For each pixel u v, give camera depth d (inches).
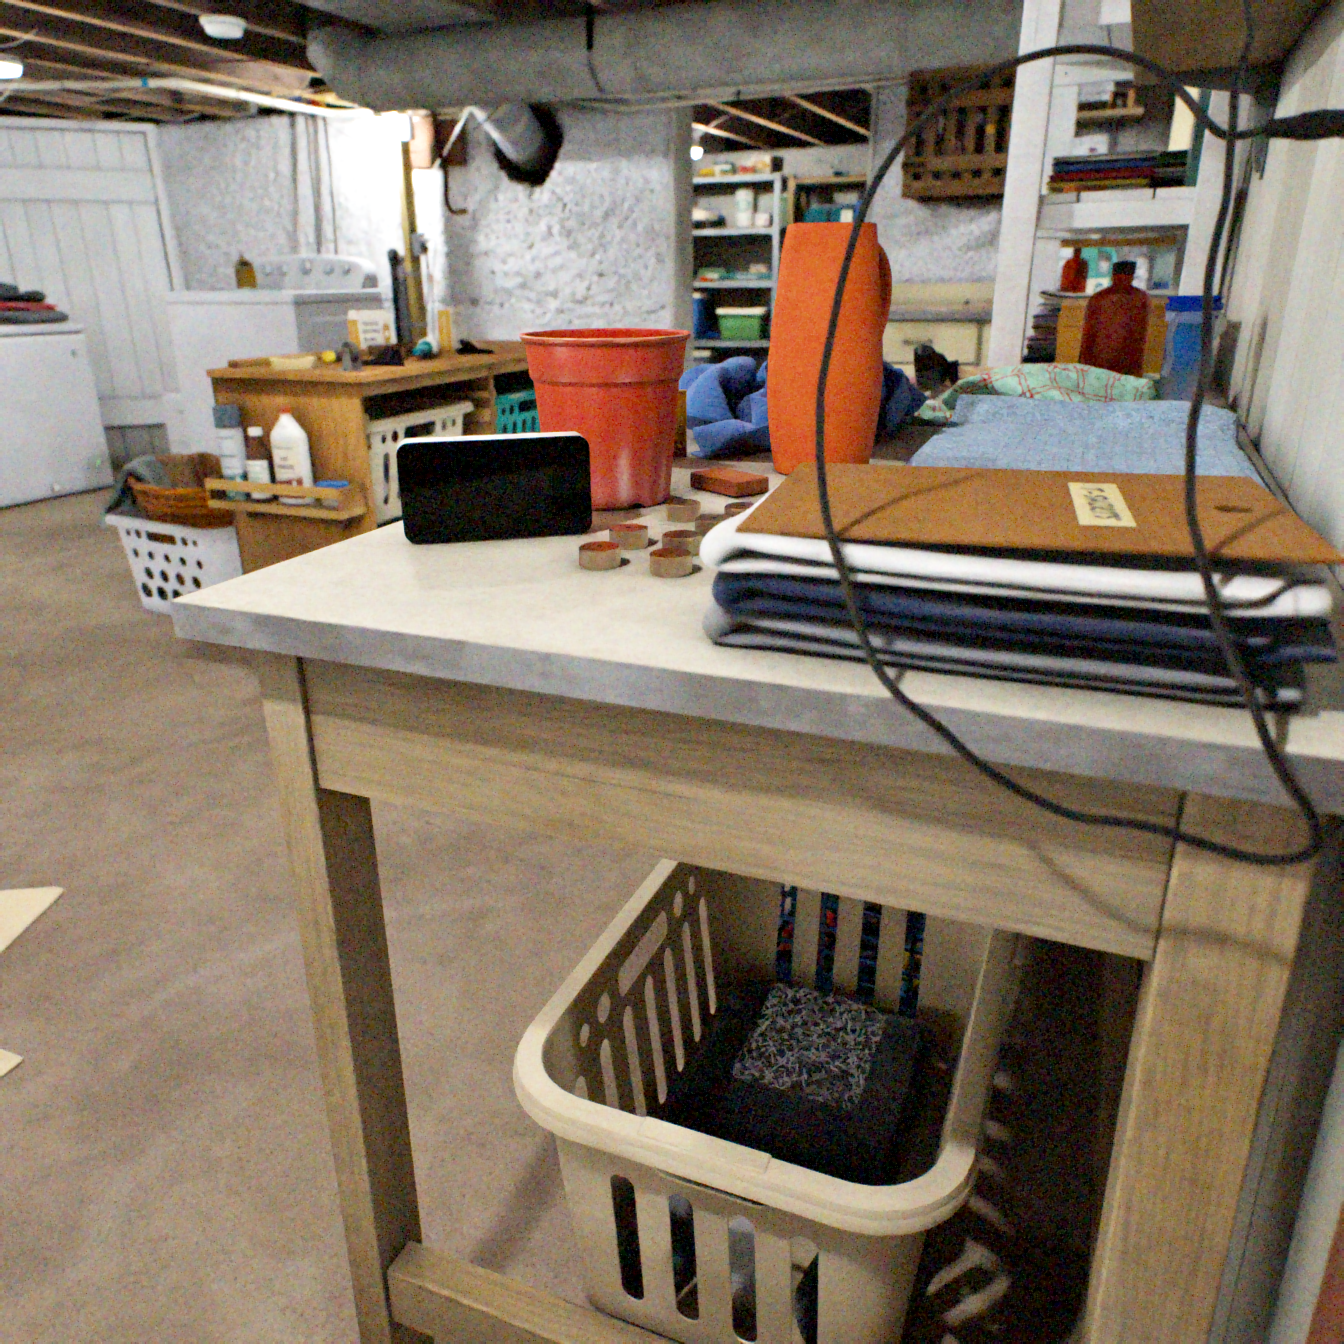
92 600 148.55
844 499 26.93
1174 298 55.66
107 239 237.65
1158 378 63.72
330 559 33.66
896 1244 37.71
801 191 286.29
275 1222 50.85
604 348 37.13
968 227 177.82
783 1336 41.55
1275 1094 29.28
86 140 230.61
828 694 22.74
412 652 26.85
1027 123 79.79
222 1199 52.17
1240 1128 23.87
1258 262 62.39
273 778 95.33
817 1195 35.95
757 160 289.60
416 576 31.65
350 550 34.73
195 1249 49.57
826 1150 48.18
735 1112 50.20
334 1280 47.90
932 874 25.01
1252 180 73.97
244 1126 56.54
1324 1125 24.21
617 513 39.53
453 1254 49.02
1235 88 25.16
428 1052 61.57
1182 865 22.39
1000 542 22.58
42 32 150.36
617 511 39.86
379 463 109.45
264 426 107.20
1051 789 23.19
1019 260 82.97
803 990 58.27
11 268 233.23
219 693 114.93
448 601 29.19
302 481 104.52
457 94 143.12
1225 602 20.77
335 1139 37.28
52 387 212.03
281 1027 63.84
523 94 140.37
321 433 104.73
